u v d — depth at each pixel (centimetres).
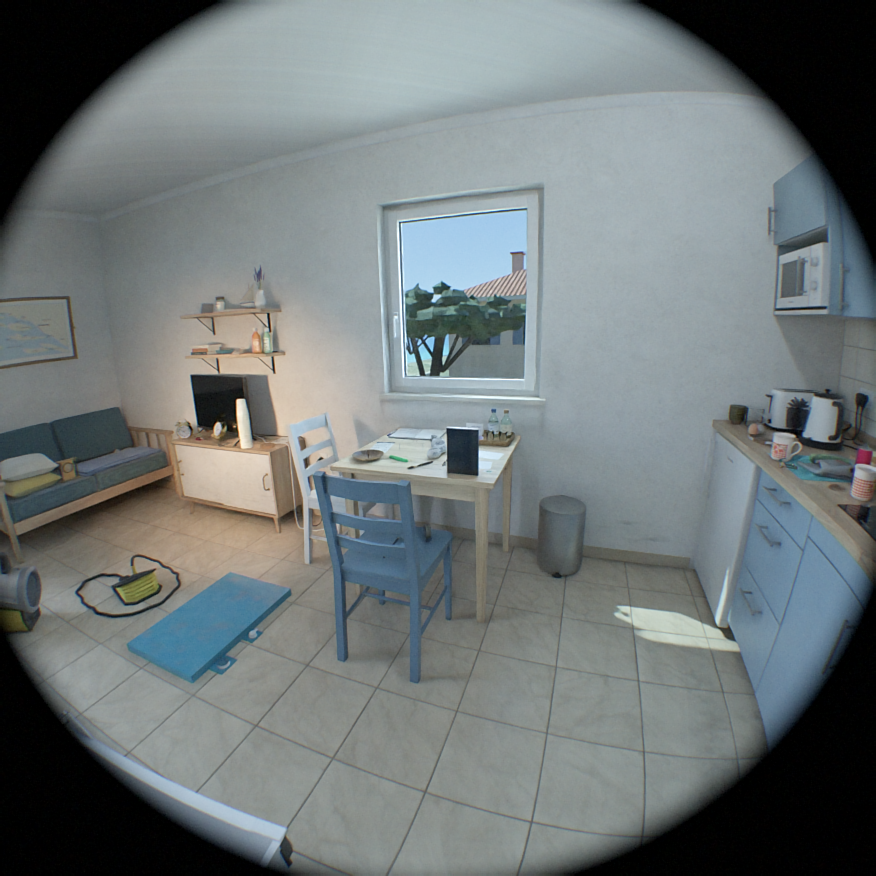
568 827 100.5
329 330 273.1
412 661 157.8
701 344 199.8
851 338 166.0
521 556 249.7
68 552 252.1
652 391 213.4
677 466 217.2
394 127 222.1
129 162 229.8
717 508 192.0
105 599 206.1
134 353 349.3
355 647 179.1
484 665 167.3
